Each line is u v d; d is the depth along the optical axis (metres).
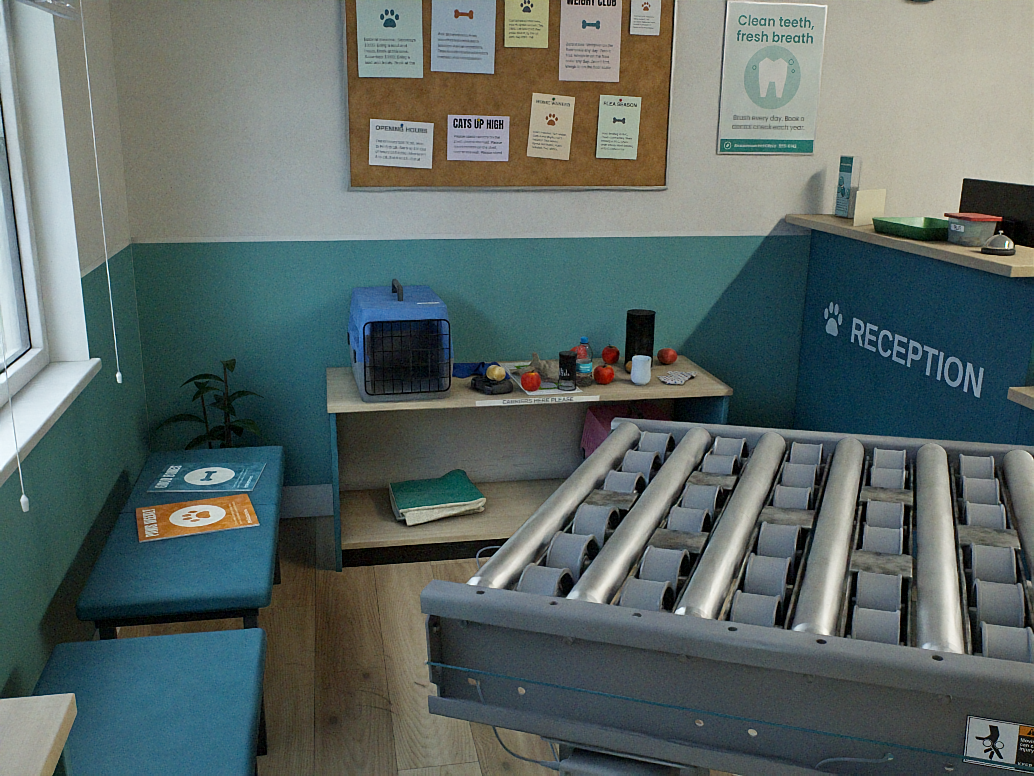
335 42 3.098
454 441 3.524
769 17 3.332
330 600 2.913
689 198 3.465
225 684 1.711
